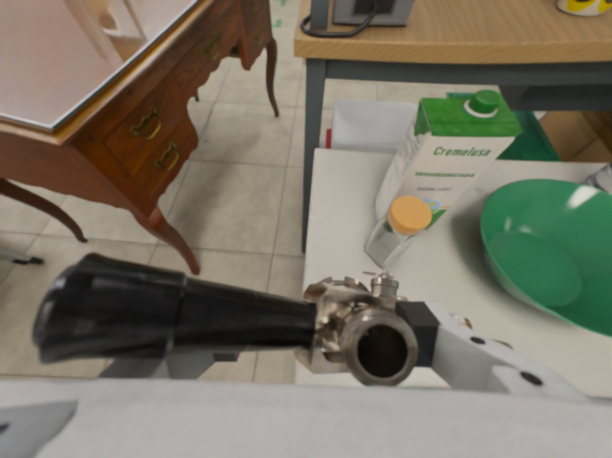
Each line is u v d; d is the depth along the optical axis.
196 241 1.239
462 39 0.395
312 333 0.080
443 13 0.436
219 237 1.251
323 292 0.086
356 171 0.477
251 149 1.553
